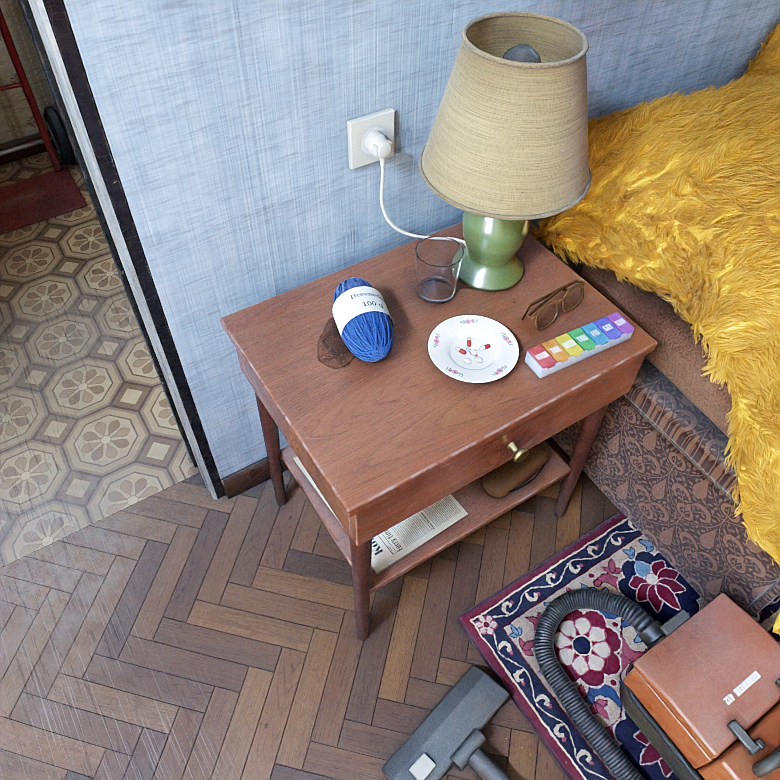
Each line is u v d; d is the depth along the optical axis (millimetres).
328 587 1418
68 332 1874
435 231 1332
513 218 939
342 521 986
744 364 1035
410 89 1064
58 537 1478
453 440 950
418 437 952
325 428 960
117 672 1298
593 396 1089
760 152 1053
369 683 1295
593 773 1191
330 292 1138
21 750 1202
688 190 1058
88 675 1292
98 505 1531
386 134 1088
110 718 1244
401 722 1251
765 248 966
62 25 735
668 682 1085
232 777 1186
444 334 1056
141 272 1020
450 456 934
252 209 1056
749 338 972
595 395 1091
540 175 909
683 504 1289
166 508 1530
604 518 1529
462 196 947
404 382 1016
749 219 1000
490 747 1225
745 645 1118
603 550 1472
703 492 1226
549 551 1476
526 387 1013
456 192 950
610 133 1167
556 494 1568
